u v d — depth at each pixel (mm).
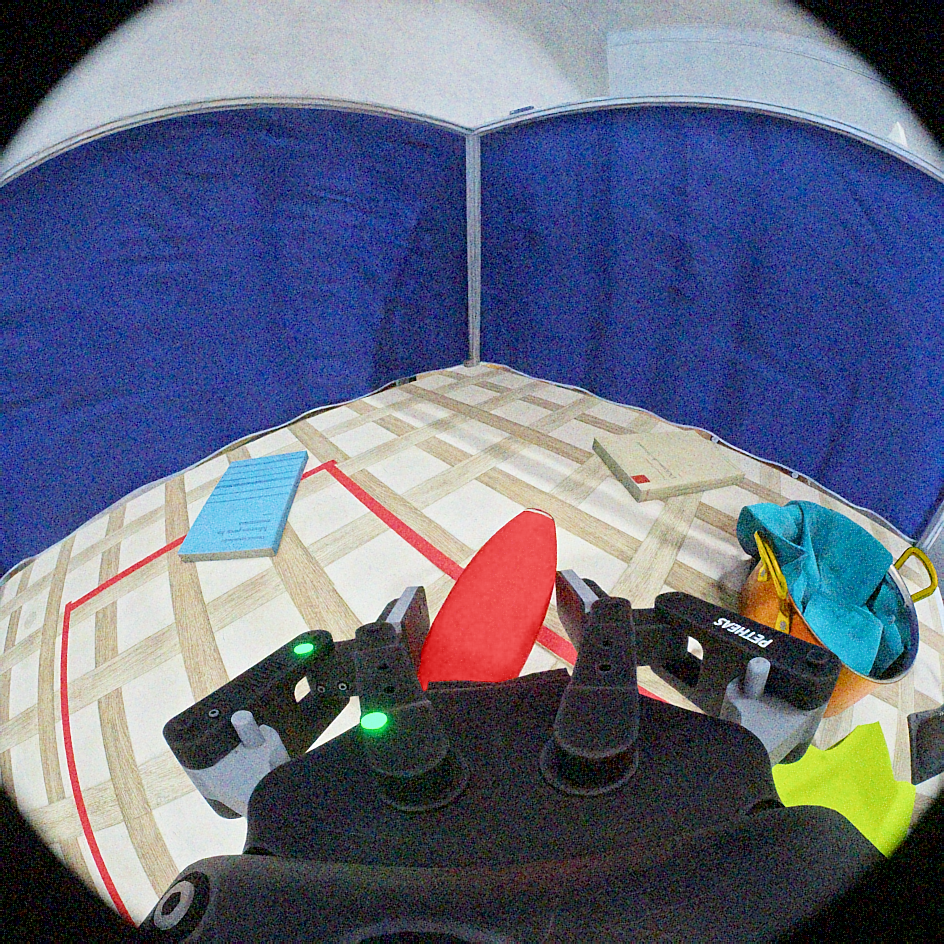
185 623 207
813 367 315
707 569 262
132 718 119
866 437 268
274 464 402
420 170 492
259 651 201
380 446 463
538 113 370
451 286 677
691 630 66
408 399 611
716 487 364
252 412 489
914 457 202
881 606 131
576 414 549
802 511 206
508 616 110
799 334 309
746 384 405
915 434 194
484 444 463
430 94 776
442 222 584
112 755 83
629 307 494
